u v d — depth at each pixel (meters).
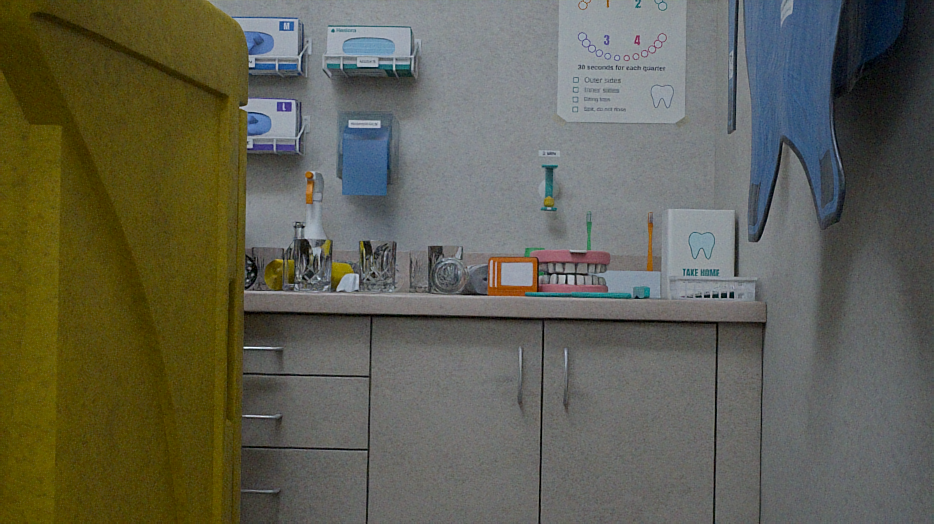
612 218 2.622
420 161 2.642
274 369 2.100
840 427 1.572
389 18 2.652
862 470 1.469
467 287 2.368
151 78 1.449
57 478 1.255
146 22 1.392
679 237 2.305
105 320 1.369
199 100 1.622
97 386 1.351
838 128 1.611
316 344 2.098
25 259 1.276
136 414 1.466
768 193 1.553
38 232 1.253
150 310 1.463
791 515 1.836
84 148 1.276
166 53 1.457
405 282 2.616
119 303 1.408
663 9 2.627
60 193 1.252
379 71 2.563
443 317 2.109
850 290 1.539
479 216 2.634
